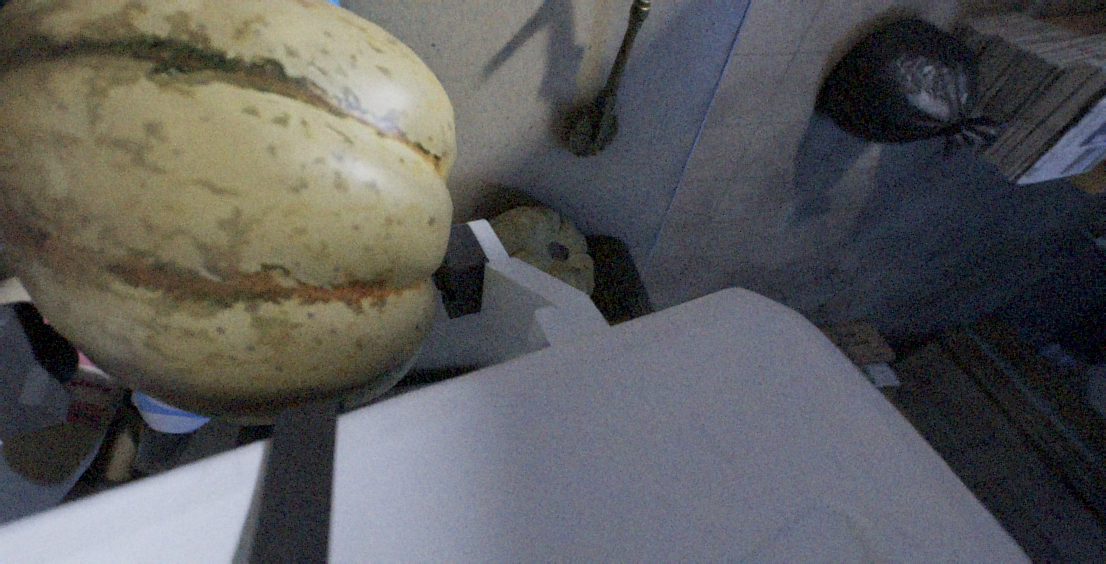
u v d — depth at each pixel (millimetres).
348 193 65
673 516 54
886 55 1144
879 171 1716
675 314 80
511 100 254
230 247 60
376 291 76
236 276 63
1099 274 3026
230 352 66
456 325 435
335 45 68
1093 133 1069
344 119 67
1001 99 1195
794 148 1532
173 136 56
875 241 2129
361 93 69
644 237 379
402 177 71
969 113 1107
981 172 1844
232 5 63
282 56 64
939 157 1715
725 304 84
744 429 65
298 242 63
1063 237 2471
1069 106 1063
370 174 67
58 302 63
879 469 64
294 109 63
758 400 69
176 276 61
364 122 70
